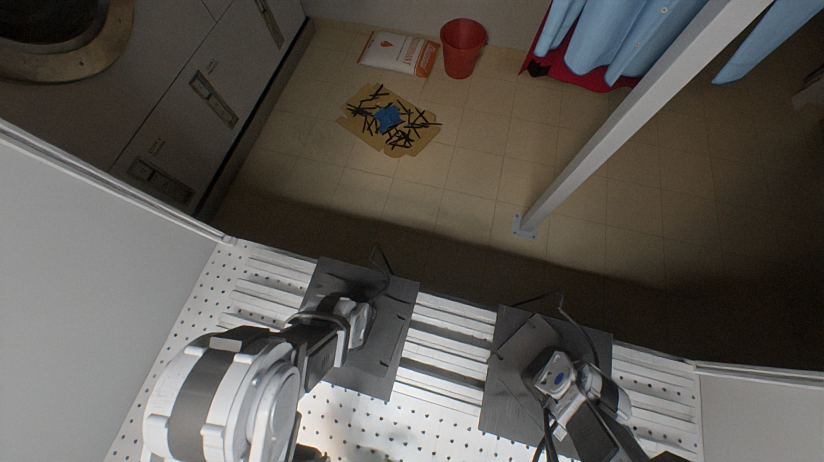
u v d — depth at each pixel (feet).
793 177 5.458
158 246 1.642
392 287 1.797
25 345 1.172
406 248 5.037
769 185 5.402
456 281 4.824
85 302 1.350
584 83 3.694
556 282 4.800
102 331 1.454
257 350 0.639
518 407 1.559
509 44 6.352
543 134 5.865
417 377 1.634
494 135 5.868
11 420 1.180
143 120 3.812
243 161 5.674
